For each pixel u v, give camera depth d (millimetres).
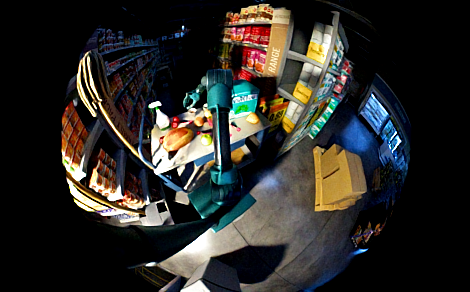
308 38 780
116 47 401
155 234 56
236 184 396
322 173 1297
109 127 420
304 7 327
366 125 3067
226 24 1428
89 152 165
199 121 798
